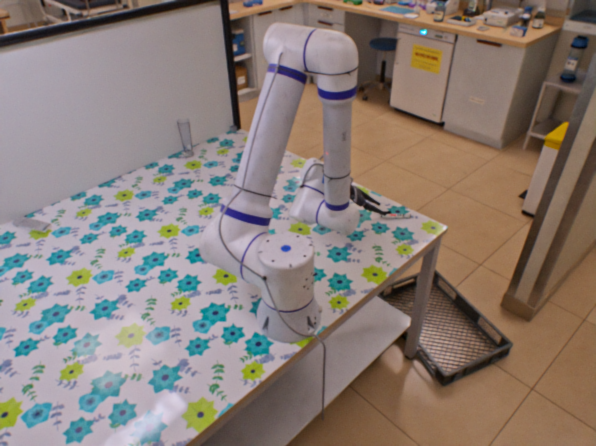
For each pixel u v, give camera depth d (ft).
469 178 11.716
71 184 6.571
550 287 8.020
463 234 9.932
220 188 6.713
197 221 6.085
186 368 4.269
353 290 5.008
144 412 3.928
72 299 5.011
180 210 6.296
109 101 6.444
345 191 4.957
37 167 6.137
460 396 6.888
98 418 3.896
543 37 11.464
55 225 6.097
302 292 4.199
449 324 7.947
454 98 13.051
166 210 6.305
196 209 6.305
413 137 13.589
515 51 11.281
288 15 15.497
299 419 5.853
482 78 12.192
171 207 6.359
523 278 7.696
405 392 6.965
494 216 10.414
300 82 4.251
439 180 11.677
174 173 7.087
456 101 13.045
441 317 8.075
